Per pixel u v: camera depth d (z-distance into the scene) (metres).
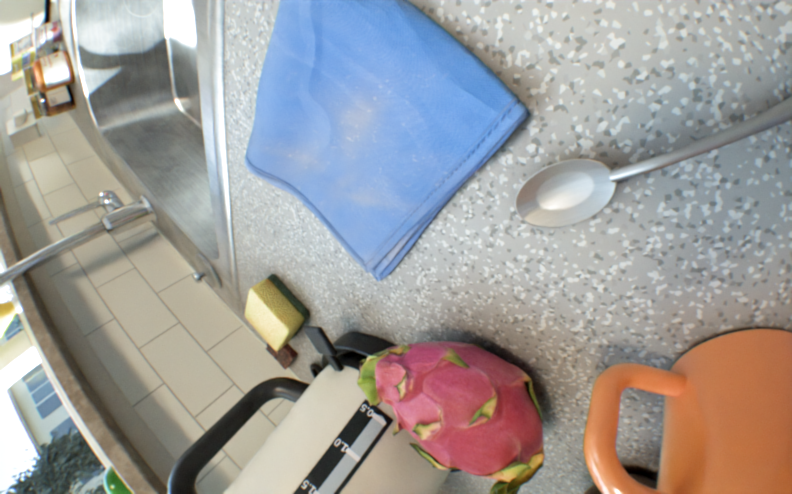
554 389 0.180
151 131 0.550
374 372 0.173
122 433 0.356
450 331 0.209
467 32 0.111
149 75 0.533
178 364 0.445
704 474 0.071
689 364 0.112
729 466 0.065
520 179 0.130
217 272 0.447
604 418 0.097
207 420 0.413
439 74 0.118
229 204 0.305
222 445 0.264
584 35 0.091
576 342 0.155
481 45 0.111
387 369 0.162
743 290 0.096
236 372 0.470
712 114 0.080
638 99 0.092
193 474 0.237
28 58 0.430
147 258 0.529
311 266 0.273
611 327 0.139
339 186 0.190
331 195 0.197
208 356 0.469
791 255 0.079
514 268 0.154
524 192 0.125
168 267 0.535
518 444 0.145
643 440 0.159
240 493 0.186
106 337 0.424
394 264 0.201
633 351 0.137
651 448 0.158
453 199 0.155
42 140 0.587
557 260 0.139
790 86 0.055
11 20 0.384
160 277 0.518
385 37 0.120
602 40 0.089
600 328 0.142
